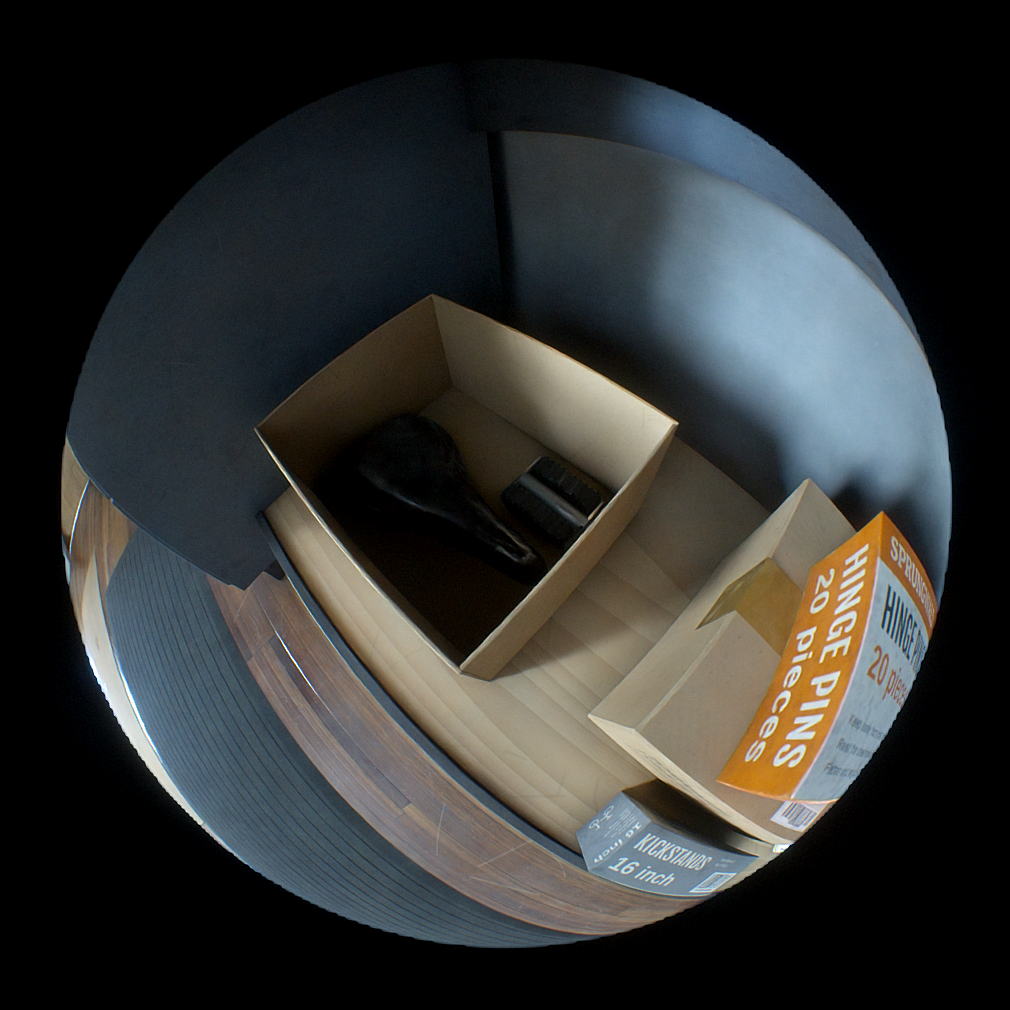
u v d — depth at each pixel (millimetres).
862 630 106
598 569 427
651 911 244
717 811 182
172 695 491
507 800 312
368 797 441
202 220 163
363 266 375
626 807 258
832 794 58
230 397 349
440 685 378
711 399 476
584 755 332
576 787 315
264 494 478
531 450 501
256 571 544
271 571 591
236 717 491
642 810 235
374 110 188
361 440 485
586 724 349
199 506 388
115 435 219
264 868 266
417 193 341
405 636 405
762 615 198
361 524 468
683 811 279
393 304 450
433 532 415
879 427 255
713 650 194
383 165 277
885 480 279
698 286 363
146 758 329
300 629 580
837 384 287
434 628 384
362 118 192
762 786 105
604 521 285
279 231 259
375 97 163
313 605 417
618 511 313
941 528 164
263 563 549
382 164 275
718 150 149
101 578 633
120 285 98
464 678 381
